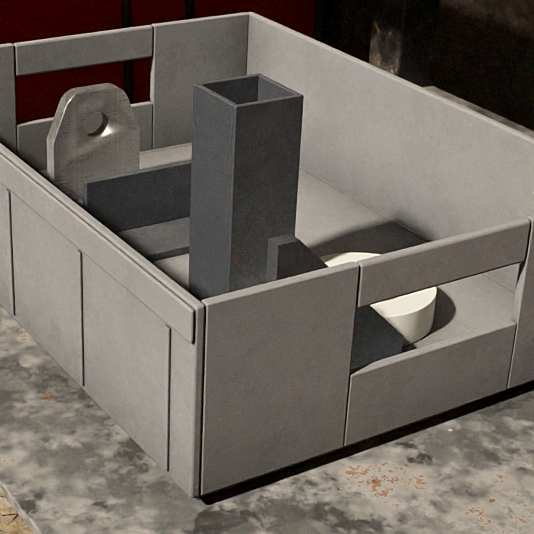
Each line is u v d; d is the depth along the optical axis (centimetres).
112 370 58.2
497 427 61.9
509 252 59.4
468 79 125.2
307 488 56.8
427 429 61.5
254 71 90.5
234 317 51.5
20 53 80.9
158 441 55.7
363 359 63.6
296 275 53.2
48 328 63.6
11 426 60.0
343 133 83.2
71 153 79.5
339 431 57.8
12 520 91.4
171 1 127.0
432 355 59.3
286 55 86.8
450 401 61.3
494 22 120.4
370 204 82.4
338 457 59.0
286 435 55.9
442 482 57.6
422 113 76.2
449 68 127.1
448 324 68.5
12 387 63.1
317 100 84.9
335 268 53.9
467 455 59.6
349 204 82.4
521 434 61.4
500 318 69.4
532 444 60.7
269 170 64.6
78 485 56.1
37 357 65.8
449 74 127.3
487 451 60.0
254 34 89.5
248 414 54.1
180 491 56.1
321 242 77.1
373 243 77.3
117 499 55.4
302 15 136.6
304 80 85.6
